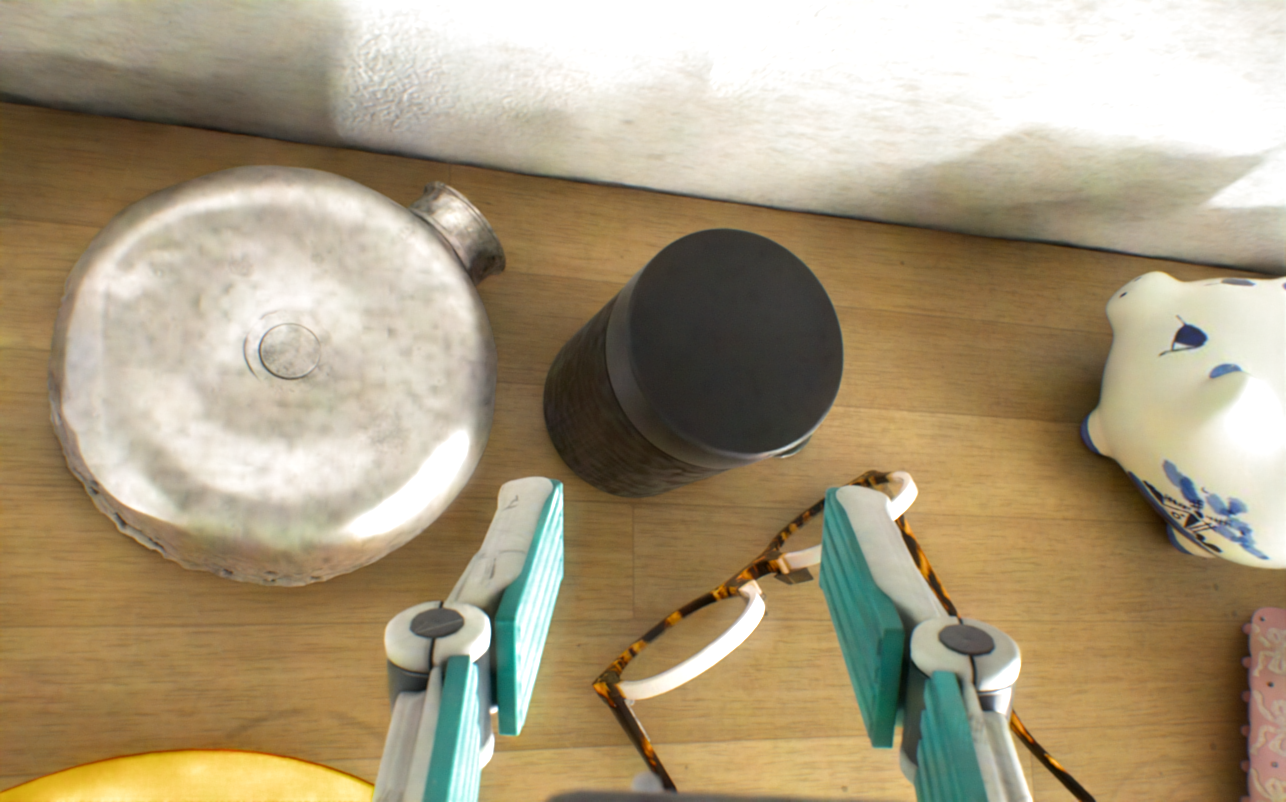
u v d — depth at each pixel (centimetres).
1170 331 39.9
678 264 30.0
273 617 33.9
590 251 40.0
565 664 36.7
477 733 17.1
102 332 29.4
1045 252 47.3
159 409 29.7
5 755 30.8
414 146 38.1
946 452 43.6
